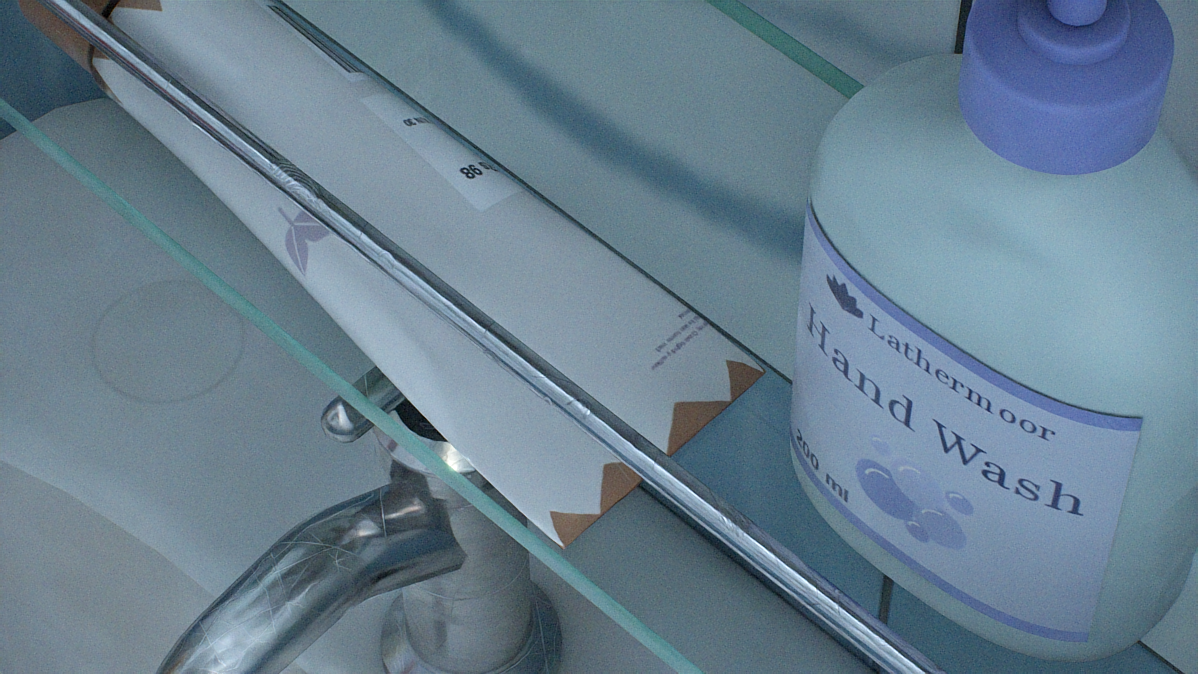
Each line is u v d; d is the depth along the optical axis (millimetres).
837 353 470
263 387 814
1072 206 422
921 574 493
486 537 692
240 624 654
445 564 691
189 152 546
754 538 470
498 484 515
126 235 848
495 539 695
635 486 518
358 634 766
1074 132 408
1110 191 423
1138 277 424
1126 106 406
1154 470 445
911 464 472
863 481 487
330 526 667
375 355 526
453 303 500
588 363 529
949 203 431
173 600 799
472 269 532
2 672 881
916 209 437
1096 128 408
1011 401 440
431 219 533
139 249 845
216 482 795
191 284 837
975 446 455
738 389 530
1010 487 457
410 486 671
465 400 522
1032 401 437
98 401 812
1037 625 484
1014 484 456
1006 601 482
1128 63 408
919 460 469
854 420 477
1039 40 407
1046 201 422
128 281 837
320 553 662
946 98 438
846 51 597
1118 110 406
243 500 791
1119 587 473
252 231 544
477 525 687
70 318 829
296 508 790
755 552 469
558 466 518
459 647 731
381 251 507
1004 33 412
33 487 806
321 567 661
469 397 522
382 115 542
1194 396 432
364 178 534
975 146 427
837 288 458
